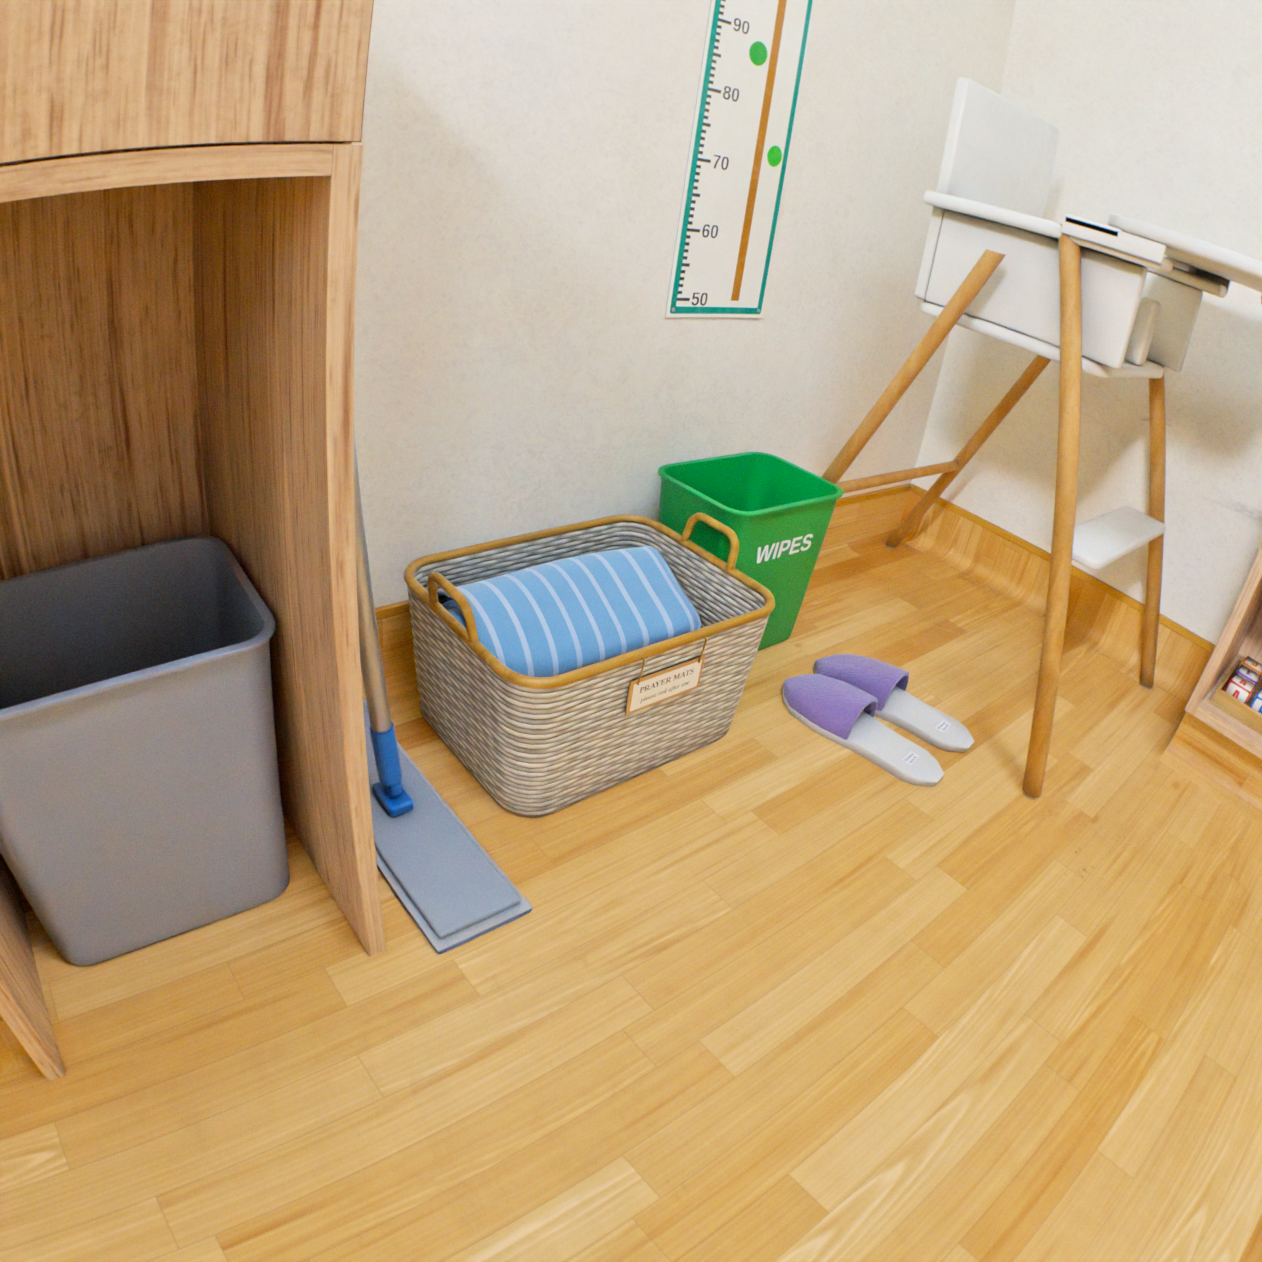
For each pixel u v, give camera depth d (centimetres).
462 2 72.3
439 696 98.7
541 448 110.7
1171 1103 65.7
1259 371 112.5
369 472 96.1
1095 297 91.3
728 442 133.5
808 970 79.8
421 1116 61.4
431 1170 57.4
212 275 64.3
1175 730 126.2
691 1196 58.2
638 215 101.0
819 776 106.6
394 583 106.3
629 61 87.9
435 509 104.8
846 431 152.7
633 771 100.7
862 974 79.8
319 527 53.0
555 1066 67.6
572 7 79.7
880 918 86.6
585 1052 69.2
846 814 100.8
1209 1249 51.2
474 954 76.9
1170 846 100.3
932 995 77.9
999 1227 55.7
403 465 98.6
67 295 63.3
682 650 93.2
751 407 132.9
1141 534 114.0
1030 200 116.9
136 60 30.2
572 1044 69.8
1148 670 135.5
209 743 63.8
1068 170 128.2
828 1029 73.7
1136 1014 75.9
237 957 71.4
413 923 78.9
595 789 97.6
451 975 74.4
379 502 99.0
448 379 96.6
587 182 94.0
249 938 73.6
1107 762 116.1
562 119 87.3
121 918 66.0
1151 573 129.5
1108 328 91.2
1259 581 98.4
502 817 93.5
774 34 97.1
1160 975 80.6
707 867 90.8
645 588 109.6
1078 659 143.0
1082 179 126.8
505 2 75.0
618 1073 67.7
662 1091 66.6
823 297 130.6
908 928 85.6
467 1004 71.9
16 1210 44.6
